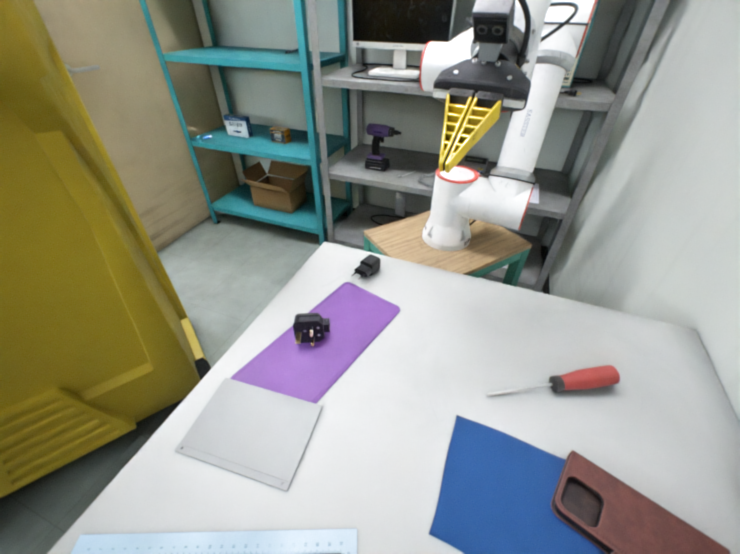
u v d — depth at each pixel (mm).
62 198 694
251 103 2223
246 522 376
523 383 514
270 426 455
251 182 2119
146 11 1629
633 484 408
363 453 433
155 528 371
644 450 438
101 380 965
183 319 1525
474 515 382
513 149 850
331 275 710
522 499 394
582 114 1605
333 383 509
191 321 1671
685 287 666
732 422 468
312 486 404
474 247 1025
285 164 2326
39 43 552
